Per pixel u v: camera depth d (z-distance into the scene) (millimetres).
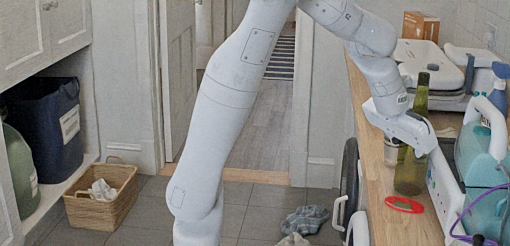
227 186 3069
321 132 2965
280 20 755
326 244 2516
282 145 3658
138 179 3119
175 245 934
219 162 835
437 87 1547
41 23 2308
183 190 852
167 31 3041
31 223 2384
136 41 2882
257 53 764
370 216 1101
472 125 1041
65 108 2737
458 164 1002
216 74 780
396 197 1146
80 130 3120
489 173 905
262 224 2683
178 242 918
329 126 2946
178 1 3308
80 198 2492
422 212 1098
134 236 2536
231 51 760
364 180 1283
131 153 3150
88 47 2916
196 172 838
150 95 3001
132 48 2925
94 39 2934
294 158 3013
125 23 2876
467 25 2417
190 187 847
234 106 793
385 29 932
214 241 922
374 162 1341
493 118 913
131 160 3168
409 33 2331
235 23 5560
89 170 2846
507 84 1841
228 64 767
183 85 3562
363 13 899
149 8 2829
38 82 2957
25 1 2158
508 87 1829
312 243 2523
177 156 3447
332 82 2851
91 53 2968
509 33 1832
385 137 1291
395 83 1007
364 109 1152
